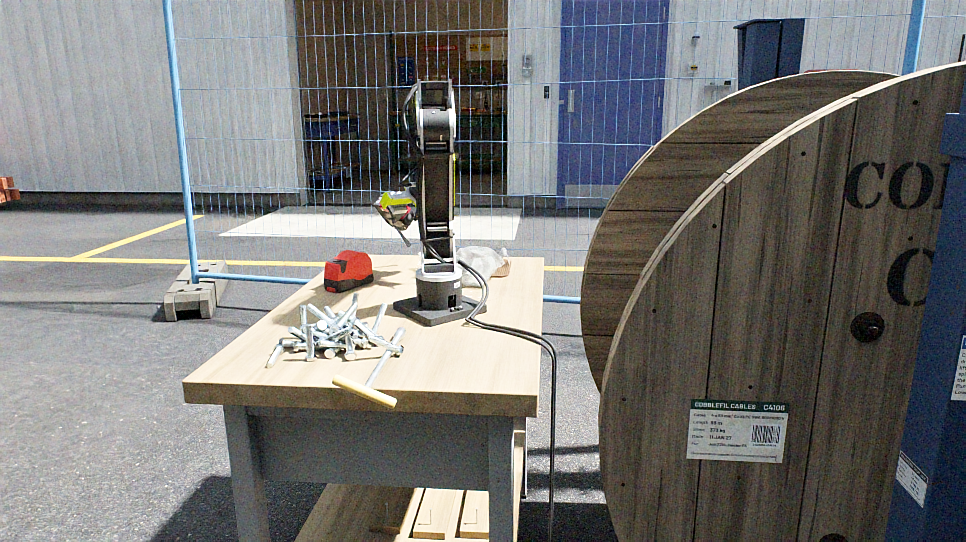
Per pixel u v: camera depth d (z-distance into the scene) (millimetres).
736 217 941
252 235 5463
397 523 1403
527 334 1200
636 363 1013
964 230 784
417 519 1416
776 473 1037
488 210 6552
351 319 1176
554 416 1187
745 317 977
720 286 969
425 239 1269
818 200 923
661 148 1552
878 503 1033
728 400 1012
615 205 1598
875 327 941
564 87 6320
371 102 9919
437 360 1090
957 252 796
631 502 1076
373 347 1148
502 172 9366
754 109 1509
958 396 810
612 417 1041
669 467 1053
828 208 925
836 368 983
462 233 5475
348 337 1116
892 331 961
